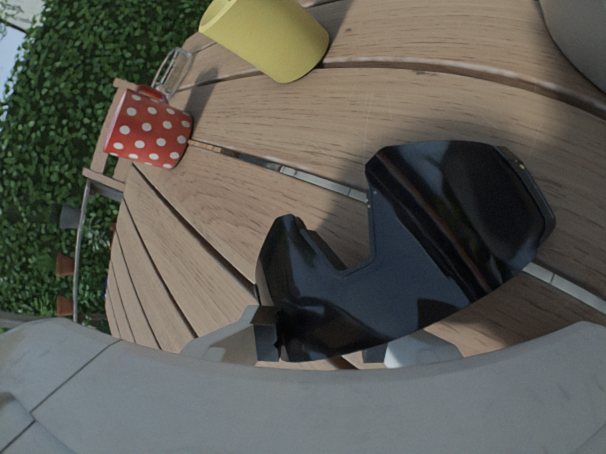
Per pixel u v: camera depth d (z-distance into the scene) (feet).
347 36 0.486
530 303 0.222
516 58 0.247
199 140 0.863
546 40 0.199
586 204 0.180
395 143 0.387
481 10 0.278
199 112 0.916
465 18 0.303
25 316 2.679
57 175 3.661
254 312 0.304
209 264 0.674
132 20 3.294
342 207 0.435
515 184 0.213
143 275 1.059
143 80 4.277
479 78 0.319
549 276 1.572
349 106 0.456
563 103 0.199
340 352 0.234
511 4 0.231
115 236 1.676
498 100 0.275
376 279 0.225
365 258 0.393
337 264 0.263
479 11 0.282
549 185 0.222
